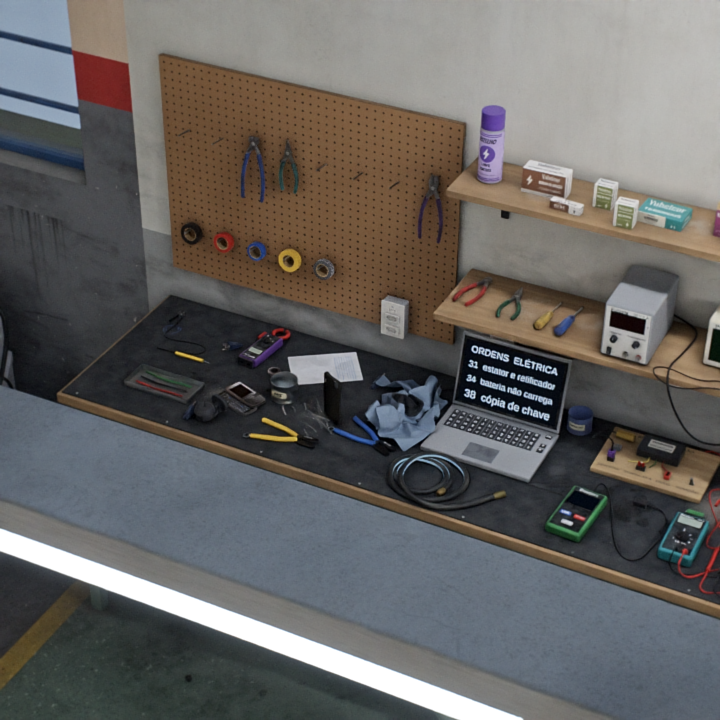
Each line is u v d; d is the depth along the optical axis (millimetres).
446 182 4484
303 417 4667
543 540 4236
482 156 4244
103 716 4886
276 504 1207
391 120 4461
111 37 4781
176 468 1241
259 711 4907
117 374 4833
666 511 4341
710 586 4102
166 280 5192
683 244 4031
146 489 1220
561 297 4493
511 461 4481
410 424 4605
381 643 1103
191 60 4683
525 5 4124
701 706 1047
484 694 1082
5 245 5443
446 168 4460
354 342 4967
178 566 1158
